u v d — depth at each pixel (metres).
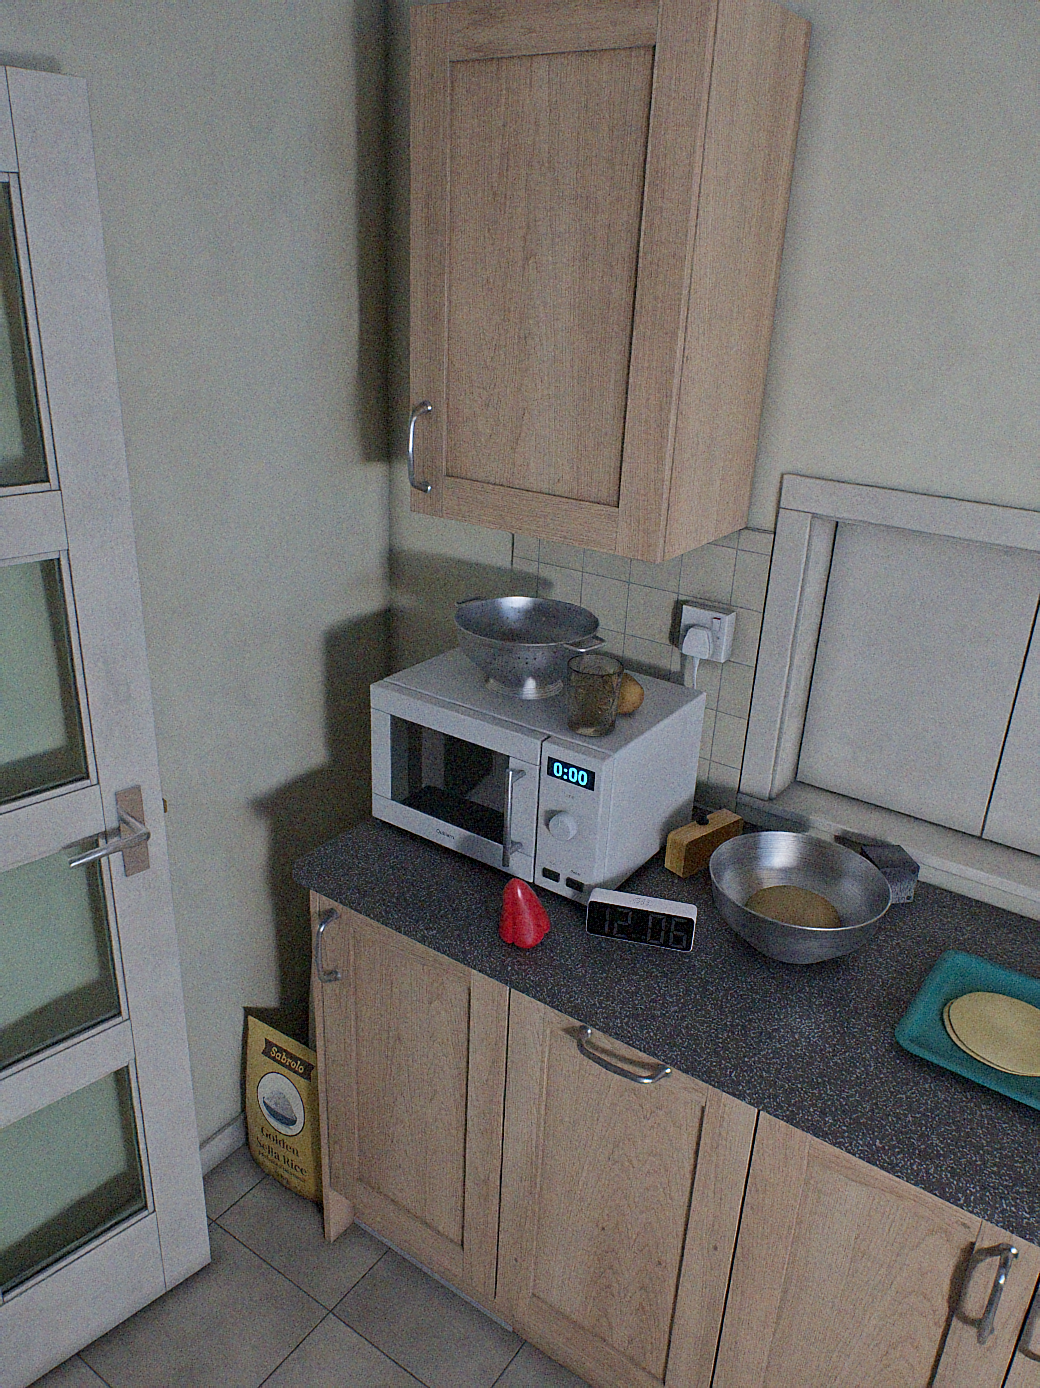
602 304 1.427
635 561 1.871
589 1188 1.600
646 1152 1.504
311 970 2.237
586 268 1.424
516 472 1.593
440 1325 1.937
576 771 1.536
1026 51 1.325
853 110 1.458
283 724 2.090
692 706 1.725
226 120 1.632
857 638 1.786
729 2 1.254
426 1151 1.819
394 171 1.927
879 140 1.451
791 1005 1.433
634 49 1.298
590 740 1.566
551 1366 1.874
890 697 1.783
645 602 1.884
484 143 1.457
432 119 1.484
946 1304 1.281
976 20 1.345
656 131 1.305
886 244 1.486
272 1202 2.172
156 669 1.794
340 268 1.905
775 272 1.566
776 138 1.453
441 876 1.694
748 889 1.641
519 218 1.460
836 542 1.757
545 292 1.472
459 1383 1.839
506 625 1.831
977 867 1.683
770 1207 1.389
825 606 1.802
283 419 1.885
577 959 1.508
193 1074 2.137
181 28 1.532
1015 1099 1.265
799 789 1.910
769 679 1.784
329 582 2.095
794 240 1.556
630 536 1.502
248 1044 2.170
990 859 1.708
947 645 1.702
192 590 1.815
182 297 1.649
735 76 1.312
